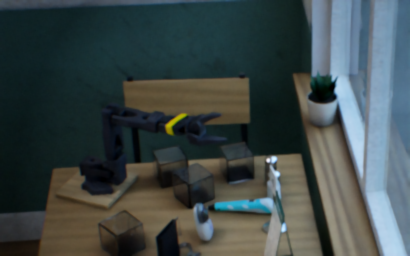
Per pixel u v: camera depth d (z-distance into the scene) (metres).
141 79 3.319
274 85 3.393
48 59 3.236
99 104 3.354
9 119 3.345
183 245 2.393
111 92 3.333
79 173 2.645
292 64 3.355
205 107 2.997
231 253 2.374
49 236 2.429
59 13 3.150
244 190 2.602
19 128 3.370
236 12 3.221
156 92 2.965
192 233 2.441
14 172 3.467
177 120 2.376
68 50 3.227
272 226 2.277
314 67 3.059
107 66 3.276
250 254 2.371
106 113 2.425
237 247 2.394
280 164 2.710
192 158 3.522
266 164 2.582
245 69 3.344
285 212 2.518
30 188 3.513
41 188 3.518
